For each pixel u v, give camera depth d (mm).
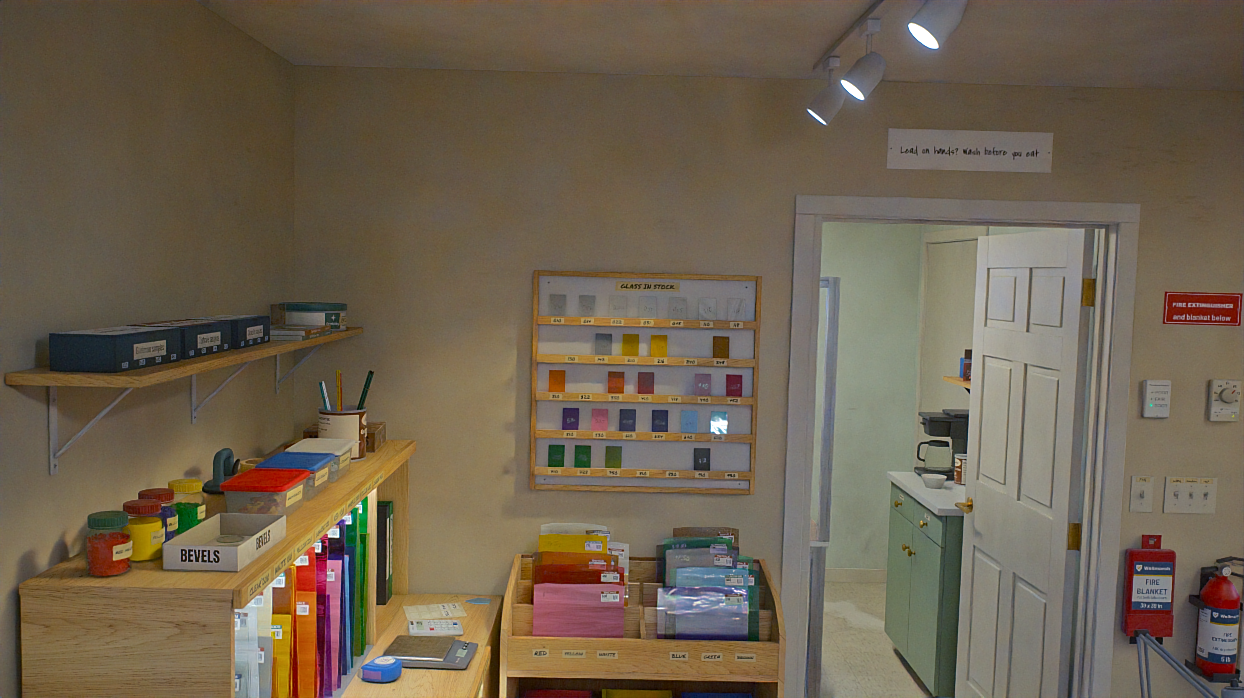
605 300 3228
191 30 2407
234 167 2700
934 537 4538
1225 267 3252
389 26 2640
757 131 3207
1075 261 3424
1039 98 3208
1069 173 3226
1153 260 3249
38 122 1778
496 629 3164
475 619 3056
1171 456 3296
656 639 2878
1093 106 3211
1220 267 3252
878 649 5314
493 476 3281
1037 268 3729
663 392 3251
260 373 2941
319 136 3196
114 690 1735
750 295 3231
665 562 3135
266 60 2927
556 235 3225
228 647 1731
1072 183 3228
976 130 3213
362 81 3185
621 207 3221
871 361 6382
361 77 3184
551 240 3227
